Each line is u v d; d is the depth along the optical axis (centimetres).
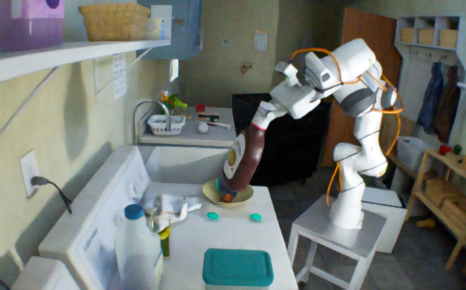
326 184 338.6
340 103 77.6
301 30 573.6
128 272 65.1
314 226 134.1
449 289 178.6
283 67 67.2
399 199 220.2
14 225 58.7
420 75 304.9
